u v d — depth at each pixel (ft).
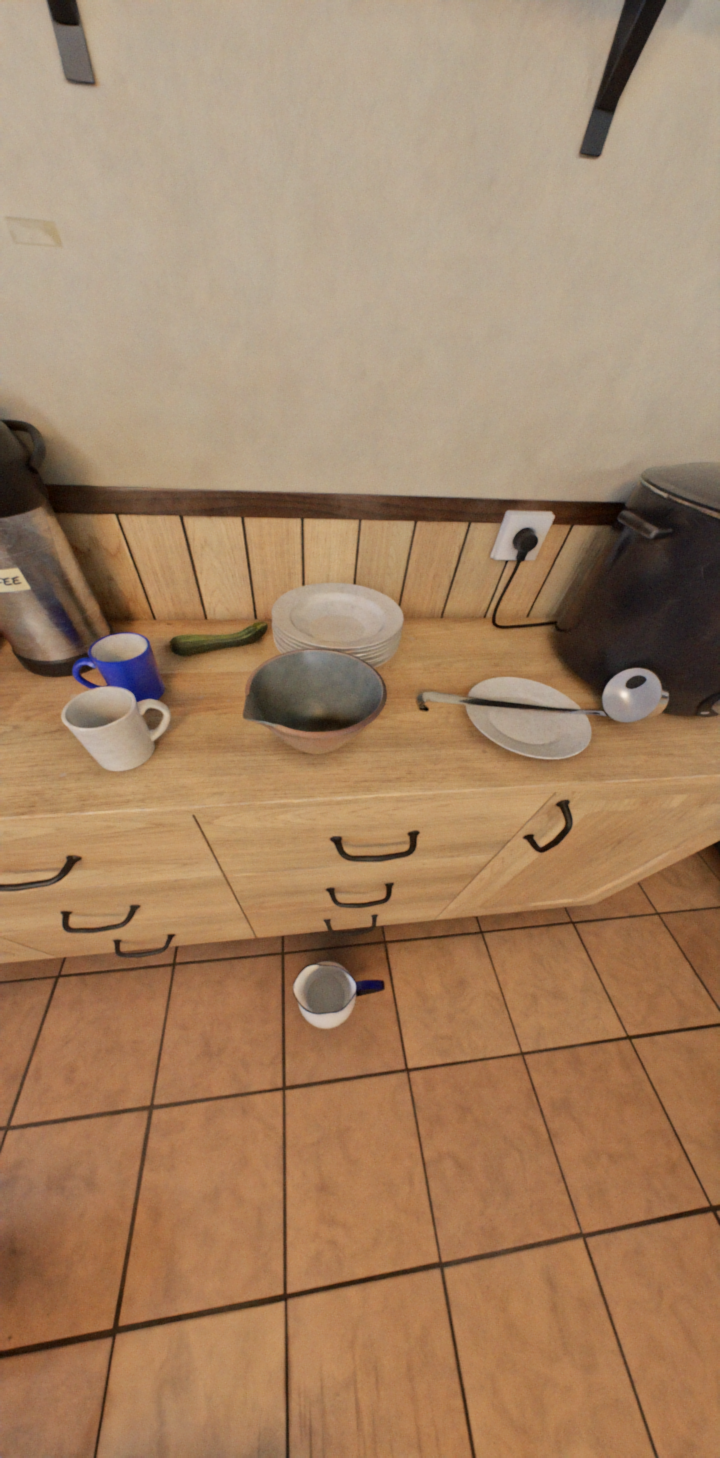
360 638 2.141
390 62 1.148
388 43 1.125
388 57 1.141
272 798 1.604
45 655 1.946
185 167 1.246
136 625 2.427
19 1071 3.026
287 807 1.638
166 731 1.828
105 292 1.428
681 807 2.201
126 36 1.080
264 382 1.665
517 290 1.533
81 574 1.906
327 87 1.167
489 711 2.026
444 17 1.105
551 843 2.051
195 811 1.584
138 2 1.047
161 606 2.426
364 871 2.470
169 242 1.356
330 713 1.898
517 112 1.232
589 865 2.896
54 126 1.170
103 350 1.542
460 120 1.233
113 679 1.770
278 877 2.392
